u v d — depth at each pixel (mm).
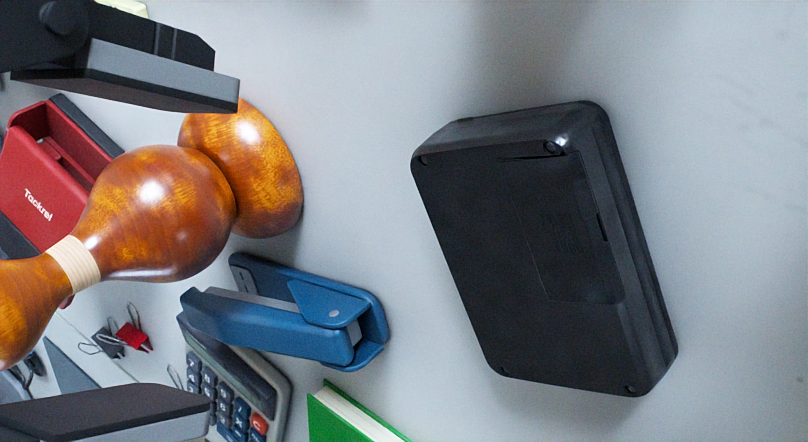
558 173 277
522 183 290
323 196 432
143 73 138
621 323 292
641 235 299
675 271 304
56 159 590
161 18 449
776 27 237
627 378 304
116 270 393
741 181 268
